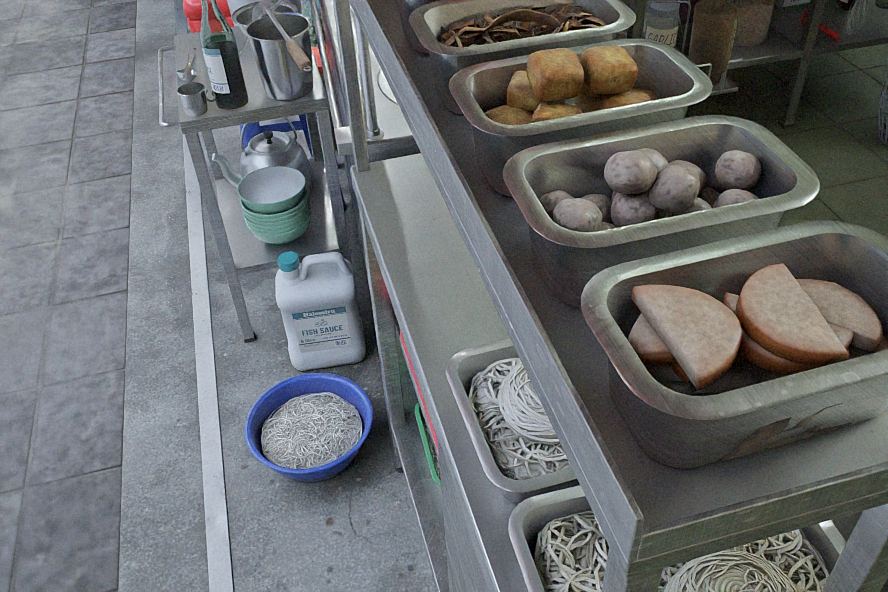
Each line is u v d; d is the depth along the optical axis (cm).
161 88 174.8
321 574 154.6
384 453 175.1
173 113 292.0
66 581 156.1
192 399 189.3
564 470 74.9
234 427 182.4
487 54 63.1
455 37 66.1
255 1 202.6
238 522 164.0
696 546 37.4
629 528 35.5
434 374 91.3
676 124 52.4
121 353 202.1
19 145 280.3
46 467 176.7
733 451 39.8
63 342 205.9
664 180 47.3
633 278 41.6
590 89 56.4
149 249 232.8
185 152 270.8
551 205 49.2
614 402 43.0
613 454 41.2
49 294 219.8
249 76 174.6
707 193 52.8
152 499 169.1
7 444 181.9
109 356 201.4
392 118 134.4
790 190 48.0
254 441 168.7
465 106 55.4
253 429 170.8
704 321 38.2
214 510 165.9
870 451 40.7
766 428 39.0
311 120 212.5
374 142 129.3
